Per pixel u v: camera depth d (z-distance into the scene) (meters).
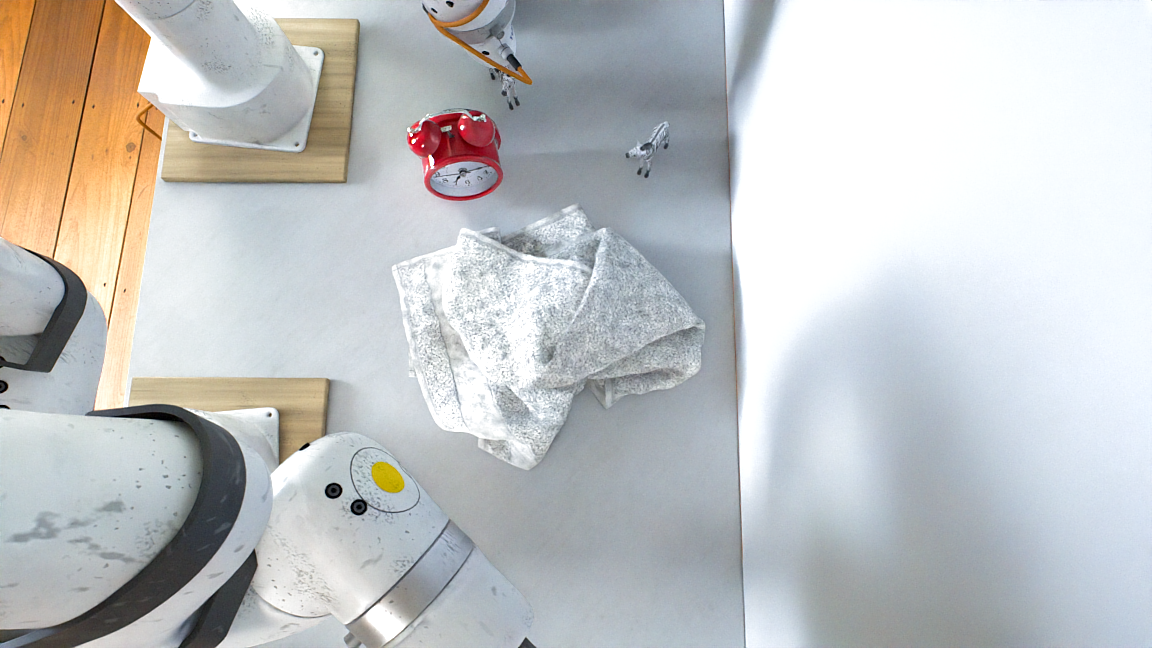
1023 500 0.221
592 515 0.651
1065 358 0.202
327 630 0.630
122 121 1.566
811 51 0.445
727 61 0.735
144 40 1.608
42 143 1.555
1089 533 0.192
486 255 0.671
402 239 0.705
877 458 0.337
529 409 0.643
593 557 0.643
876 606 0.336
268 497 0.286
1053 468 0.207
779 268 0.520
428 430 0.666
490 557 0.643
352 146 0.726
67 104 1.575
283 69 0.655
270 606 0.337
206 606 0.307
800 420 0.464
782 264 0.511
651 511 0.651
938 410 0.277
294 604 0.338
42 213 1.522
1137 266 0.175
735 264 0.685
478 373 0.661
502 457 0.654
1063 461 0.203
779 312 0.519
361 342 0.684
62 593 0.225
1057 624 0.205
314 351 0.682
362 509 0.325
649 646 0.627
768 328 0.552
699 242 0.705
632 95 0.738
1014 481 0.226
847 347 0.378
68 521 0.221
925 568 0.287
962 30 0.261
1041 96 0.214
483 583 0.355
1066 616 0.201
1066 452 0.201
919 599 0.292
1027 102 0.221
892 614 0.318
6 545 0.207
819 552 0.423
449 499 0.653
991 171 0.241
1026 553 0.220
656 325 0.640
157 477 0.246
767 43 0.562
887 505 0.325
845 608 0.378
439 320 0.669
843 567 0.382
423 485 0.656
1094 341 0.190
